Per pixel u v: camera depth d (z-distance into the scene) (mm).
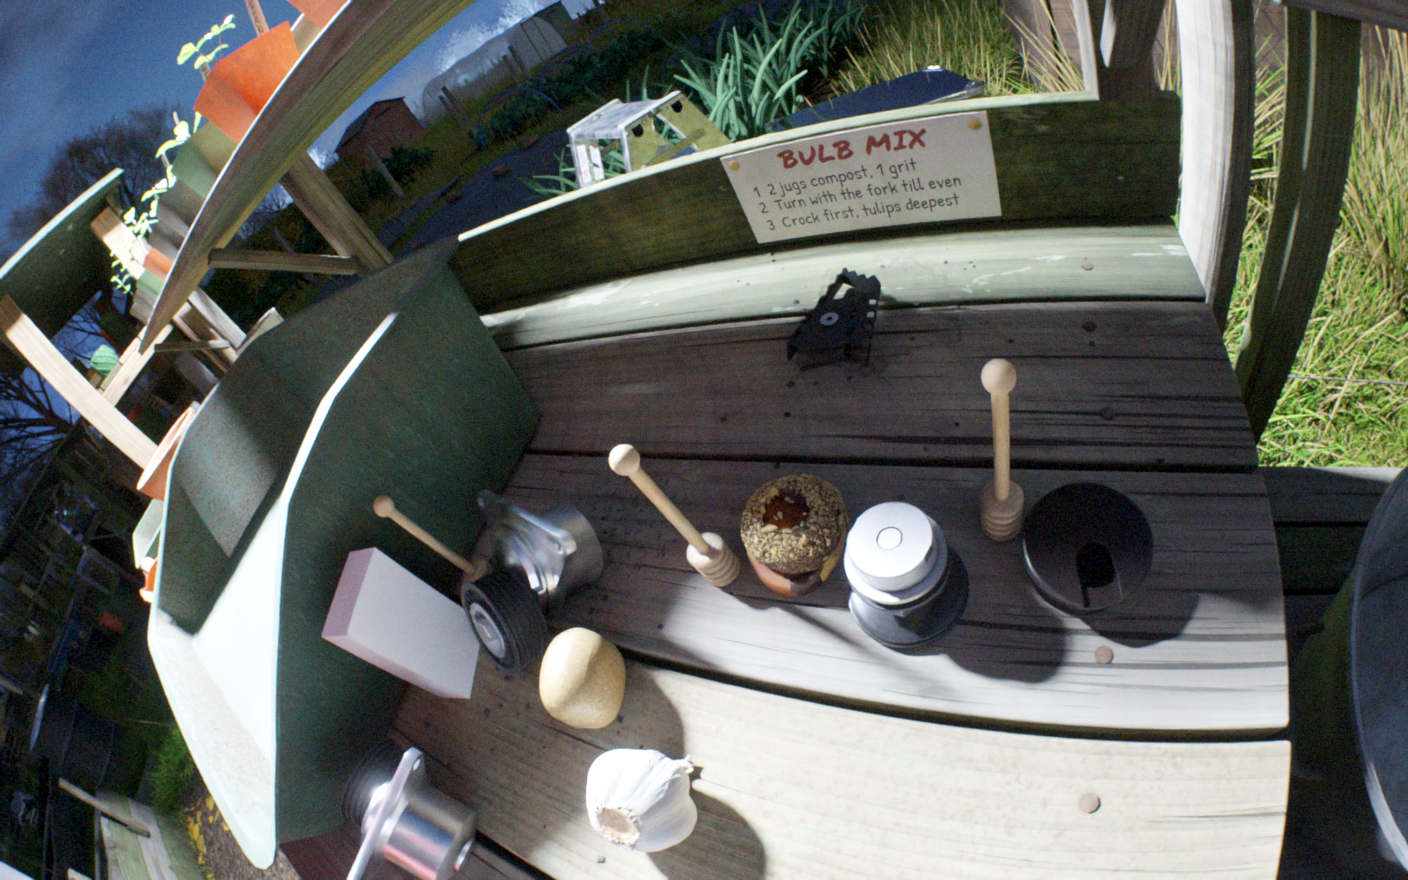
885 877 175
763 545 265
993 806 176
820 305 367
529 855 234
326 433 277
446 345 355
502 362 409
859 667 237
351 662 290
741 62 2097
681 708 259
